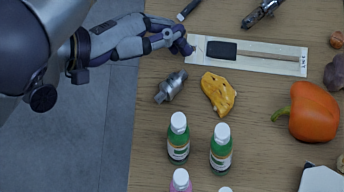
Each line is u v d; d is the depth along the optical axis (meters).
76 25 1.266
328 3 1.824
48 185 2.570
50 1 1.232
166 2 1.826
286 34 1.798
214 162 1.660
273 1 1.780
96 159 2.598
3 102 1.234
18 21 1.204
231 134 1.719
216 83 1.750
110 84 2.686
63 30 1.247
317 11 1.817
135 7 2.782
